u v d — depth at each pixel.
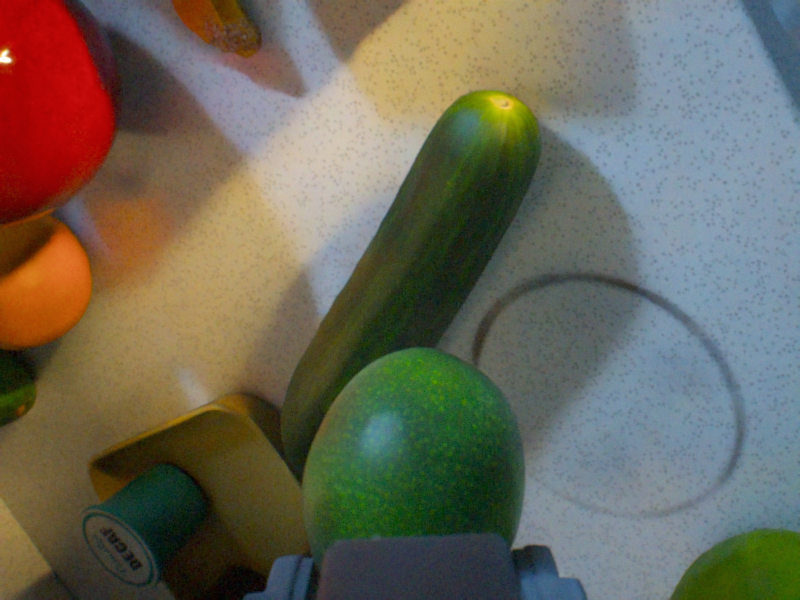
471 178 0.277
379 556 0.157
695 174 0.295
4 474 0.499
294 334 0.378
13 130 0.293
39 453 0.477
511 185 0.283
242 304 0.382
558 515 0.364
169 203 0.377
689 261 0.306
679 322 0.315
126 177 0.380
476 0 0.299
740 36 0.275
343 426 0.226
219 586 0.428
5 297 0.363
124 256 0.397
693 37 0.280
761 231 0.294
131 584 0.409
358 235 0.348
